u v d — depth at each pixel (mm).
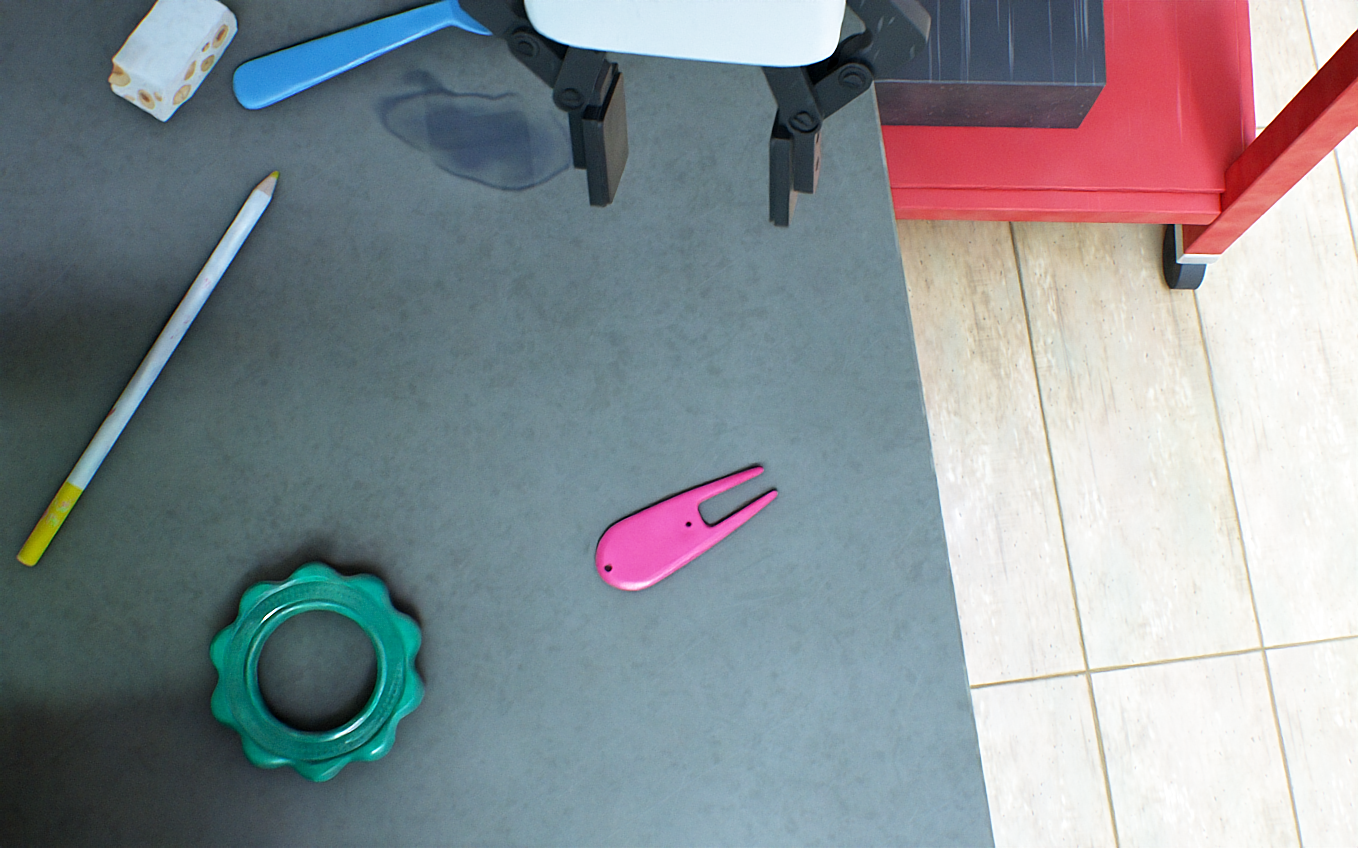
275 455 746
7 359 753
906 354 760
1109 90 1512
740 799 720
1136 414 1679
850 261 768
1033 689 1623
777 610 736
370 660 729
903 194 1503
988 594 1641
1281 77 1752
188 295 752
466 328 759
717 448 750
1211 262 1635
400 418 750
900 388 756
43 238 764
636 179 774
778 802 720
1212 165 1500
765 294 764
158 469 744
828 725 726
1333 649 1635
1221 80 1516
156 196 769
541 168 774
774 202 585
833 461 749
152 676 726
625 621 734
